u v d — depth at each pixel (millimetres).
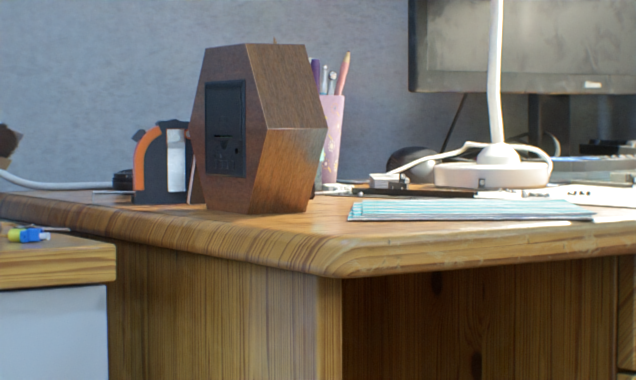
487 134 1788
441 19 1424
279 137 985
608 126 1908
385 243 834
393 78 1701
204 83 1075
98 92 1487
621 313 1013
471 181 1331
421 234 851
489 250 878
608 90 1587
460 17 1440
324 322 874
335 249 822
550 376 1081
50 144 1459
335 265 822
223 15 1567
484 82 1466
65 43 1463
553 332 1077
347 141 1668
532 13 1504
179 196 1154
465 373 1177
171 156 1148
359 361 1321
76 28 1469
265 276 927
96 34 1482
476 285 1160
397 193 1237
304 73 1016
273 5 1602
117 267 1145
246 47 1004
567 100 1632
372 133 1687
